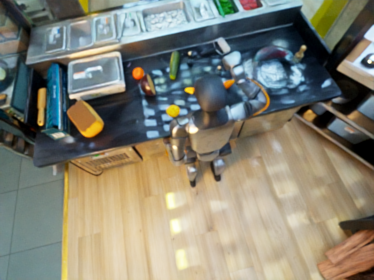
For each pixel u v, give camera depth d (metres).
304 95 1.164
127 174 1.936
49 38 1.303
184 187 1.852
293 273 1.533
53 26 1.350
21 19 1.306
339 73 1.717
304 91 1.175
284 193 1.778
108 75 1.190
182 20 1.363
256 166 1.892
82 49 1.247
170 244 1.665
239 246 1.629
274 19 1.344
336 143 1.791
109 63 1.230
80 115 1.072
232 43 1.369
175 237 1.685
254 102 0.917
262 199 1.768
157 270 1.595
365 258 1.359
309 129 2.014
